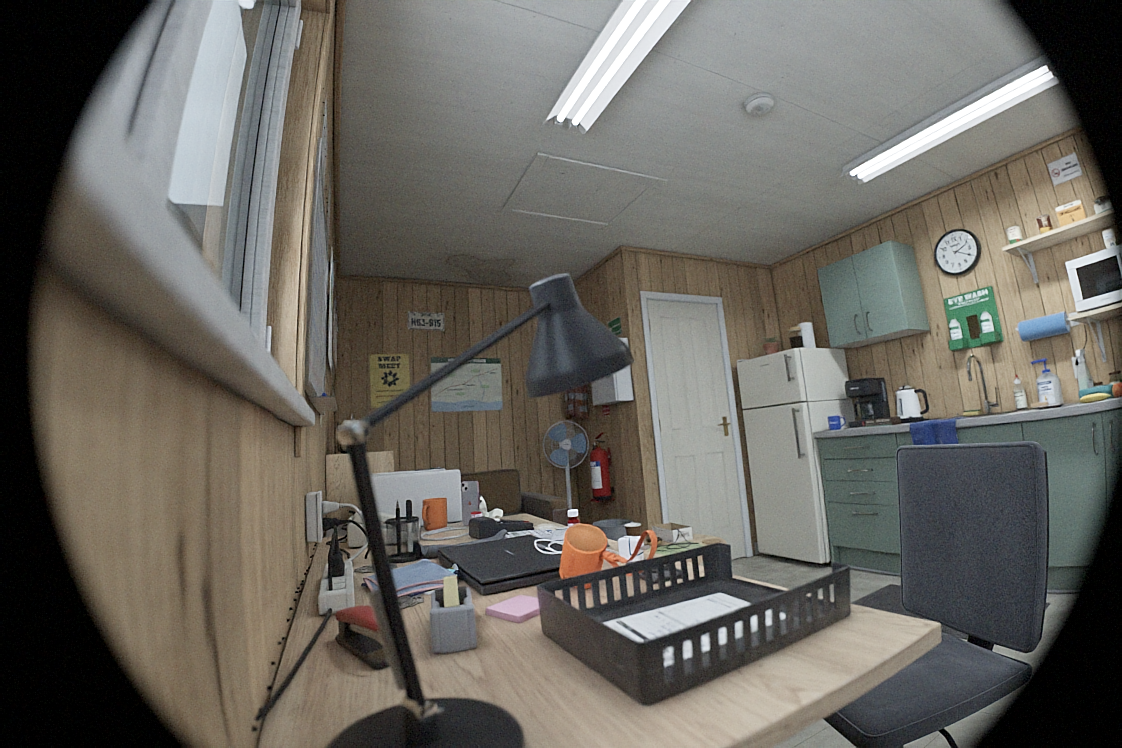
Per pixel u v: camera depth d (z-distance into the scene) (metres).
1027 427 2.087
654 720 0.406
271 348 0.906
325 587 0.786
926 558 1.087
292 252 0.955
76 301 0.146
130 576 0.182
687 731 0.383
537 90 1.940
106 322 0.173
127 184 0.120
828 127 2.293
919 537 1.117
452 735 0.366
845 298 3.347
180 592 0.250
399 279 3.929
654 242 3.623
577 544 0.809
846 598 0.582
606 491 3.639
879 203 3.169
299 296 0.954
